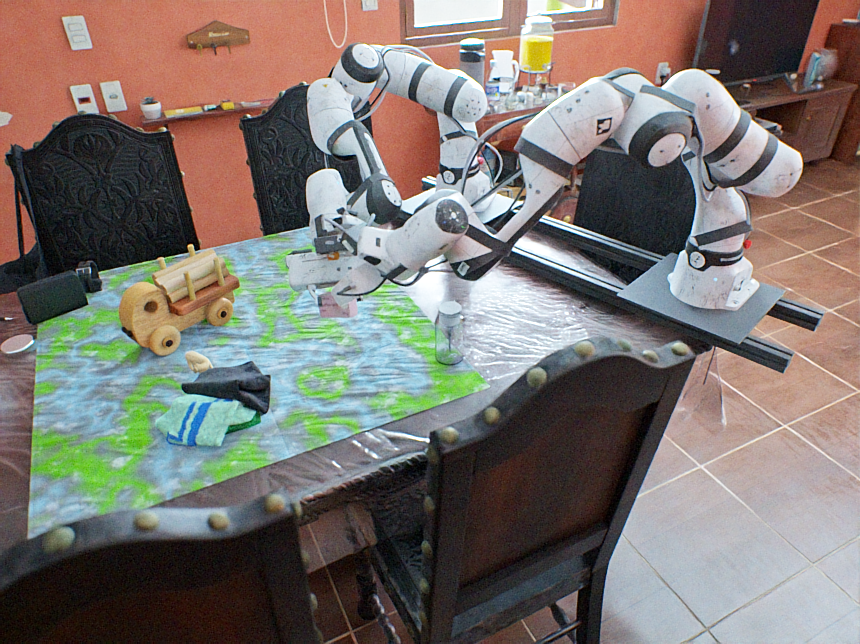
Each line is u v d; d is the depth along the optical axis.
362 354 1.385
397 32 2.974
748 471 2.086
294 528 0.715
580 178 3.900
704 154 1.210
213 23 2.592
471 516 0.937
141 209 1.903
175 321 1.392
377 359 1.369
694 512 1.951
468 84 1.658
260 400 1.252
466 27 3.149
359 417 1.217
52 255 1.849
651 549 1.843
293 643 0.877
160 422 1.184
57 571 0.572
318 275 1.318
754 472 2.082
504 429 0.799
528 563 1.123
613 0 3.456
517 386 0.806
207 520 0.666
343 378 1.316
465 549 0.995
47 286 1.476
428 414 1.223
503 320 1.491
